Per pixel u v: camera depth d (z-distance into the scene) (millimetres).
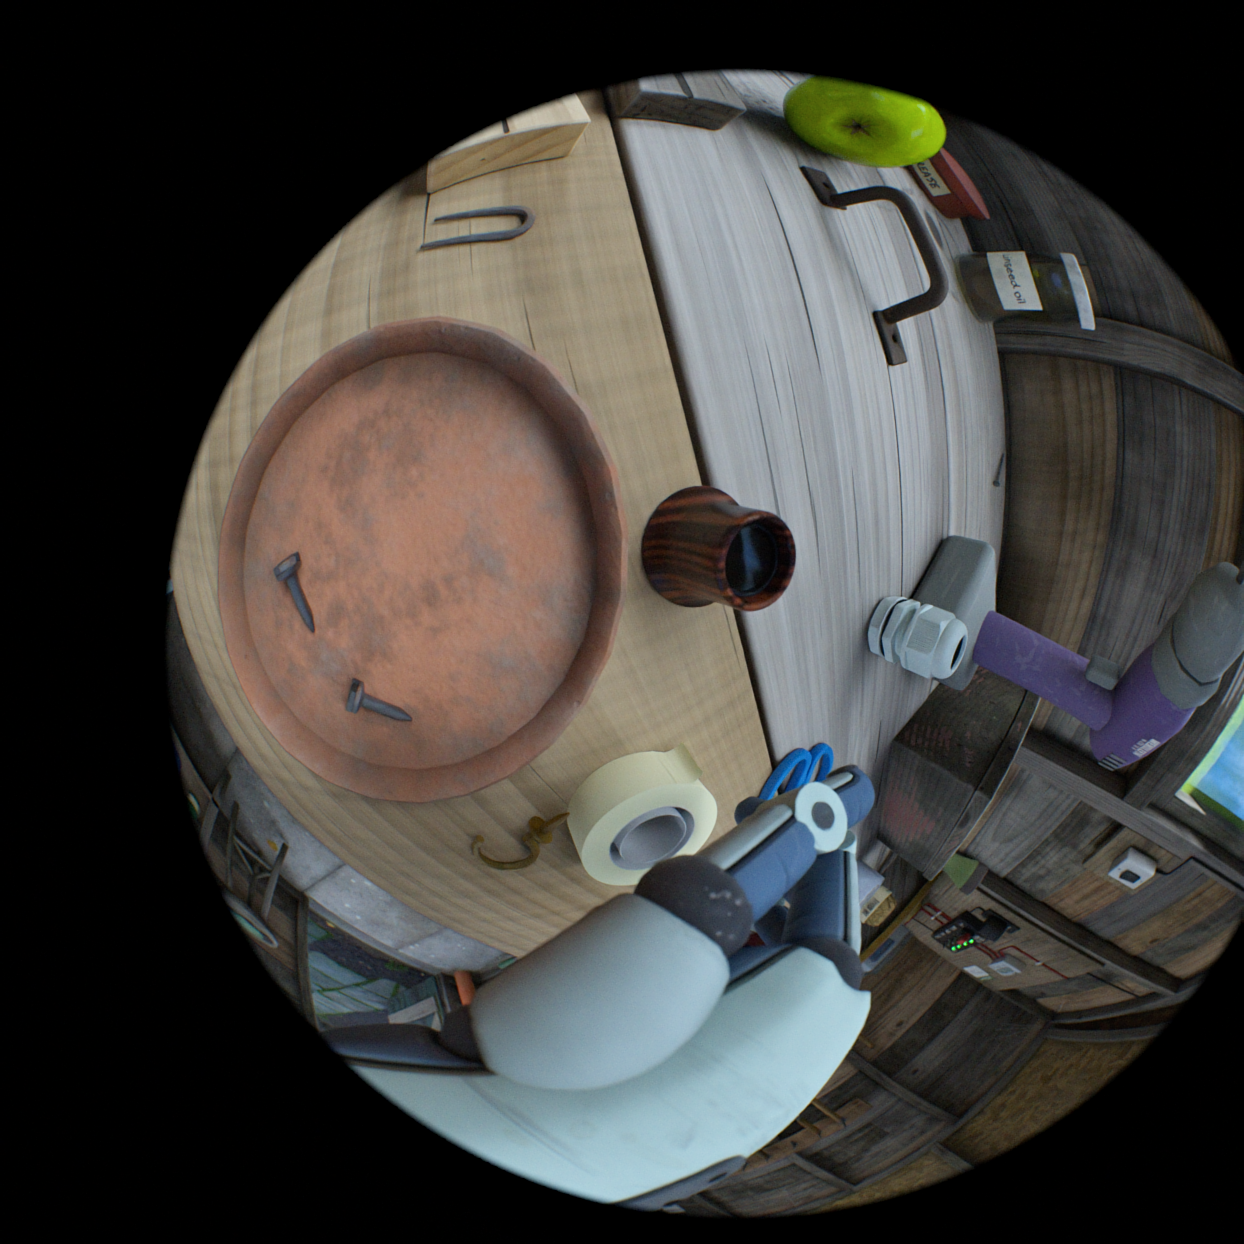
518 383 53
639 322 65
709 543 77
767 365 92
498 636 73
